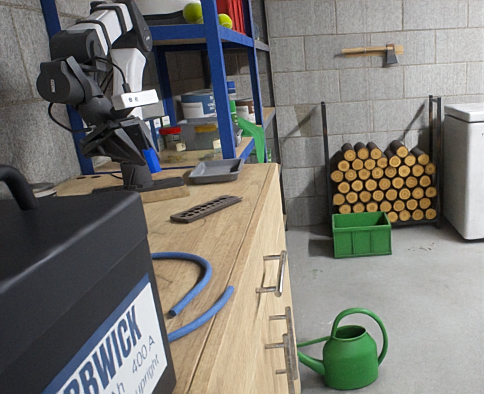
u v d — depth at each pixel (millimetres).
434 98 3062
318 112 3149
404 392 1650
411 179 3055
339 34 3009
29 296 227
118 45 1033
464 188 2807
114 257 313
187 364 447
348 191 3024
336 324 1652
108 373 298
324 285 2470
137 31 1032
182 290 596
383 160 3007
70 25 1335
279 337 1039
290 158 3229
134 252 346
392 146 3139
